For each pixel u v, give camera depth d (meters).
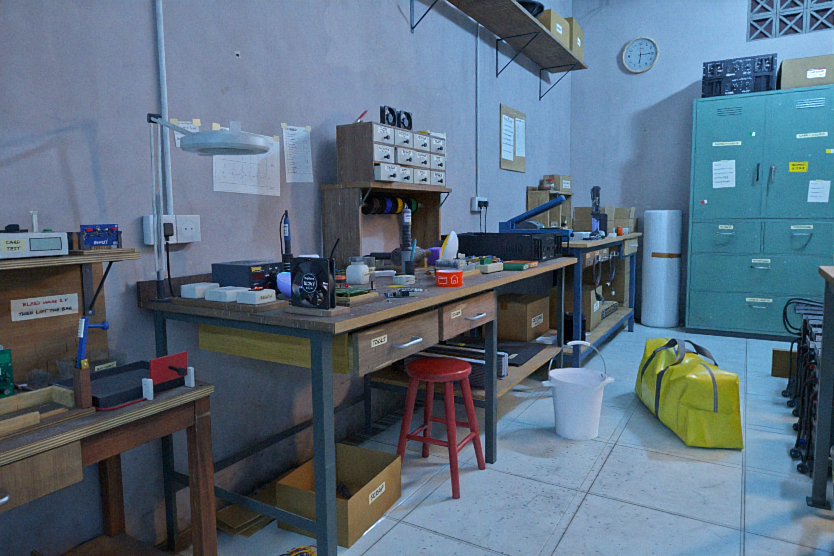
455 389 2.370
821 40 4.439
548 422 2.734
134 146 1.631
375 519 1.858
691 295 4.649
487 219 3.863
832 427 2.081
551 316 3.944
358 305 1.501
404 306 1.516
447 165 3.321
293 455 2.270
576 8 5.388
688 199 5.035
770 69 4.429
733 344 4.294
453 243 2.474
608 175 5.376
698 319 4.638
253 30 1.999
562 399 2.521
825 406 1.894
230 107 1.925
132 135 1.625
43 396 1.167
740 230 4.423
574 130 5.504
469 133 3.562
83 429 1.074
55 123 1.444
